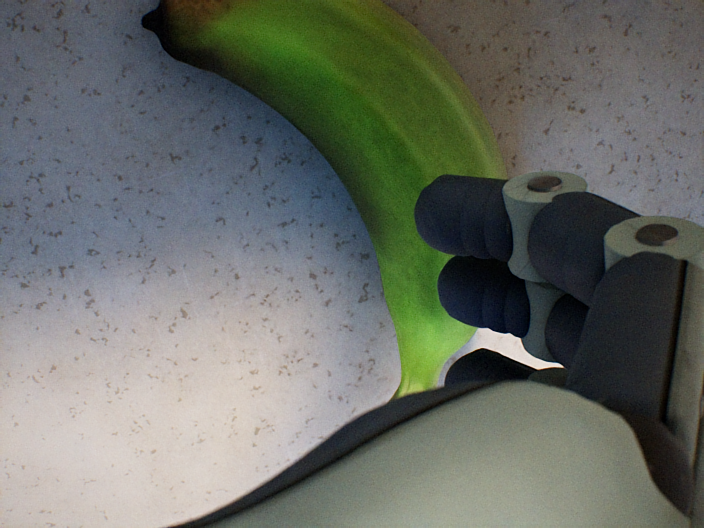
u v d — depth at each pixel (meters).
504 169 0.169
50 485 0.189
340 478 0.065
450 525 0.061
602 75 0.182
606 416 0.071
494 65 0.175
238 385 0.190
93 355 0.179
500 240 0.127
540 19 0.173
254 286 0.182
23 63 0.152
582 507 0.064
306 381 0.194
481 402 0.069
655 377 0.081
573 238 0.115
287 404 0.195
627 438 0.070
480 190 0.130
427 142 0.150
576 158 0.189
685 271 0.099
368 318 0.192
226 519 0.064
